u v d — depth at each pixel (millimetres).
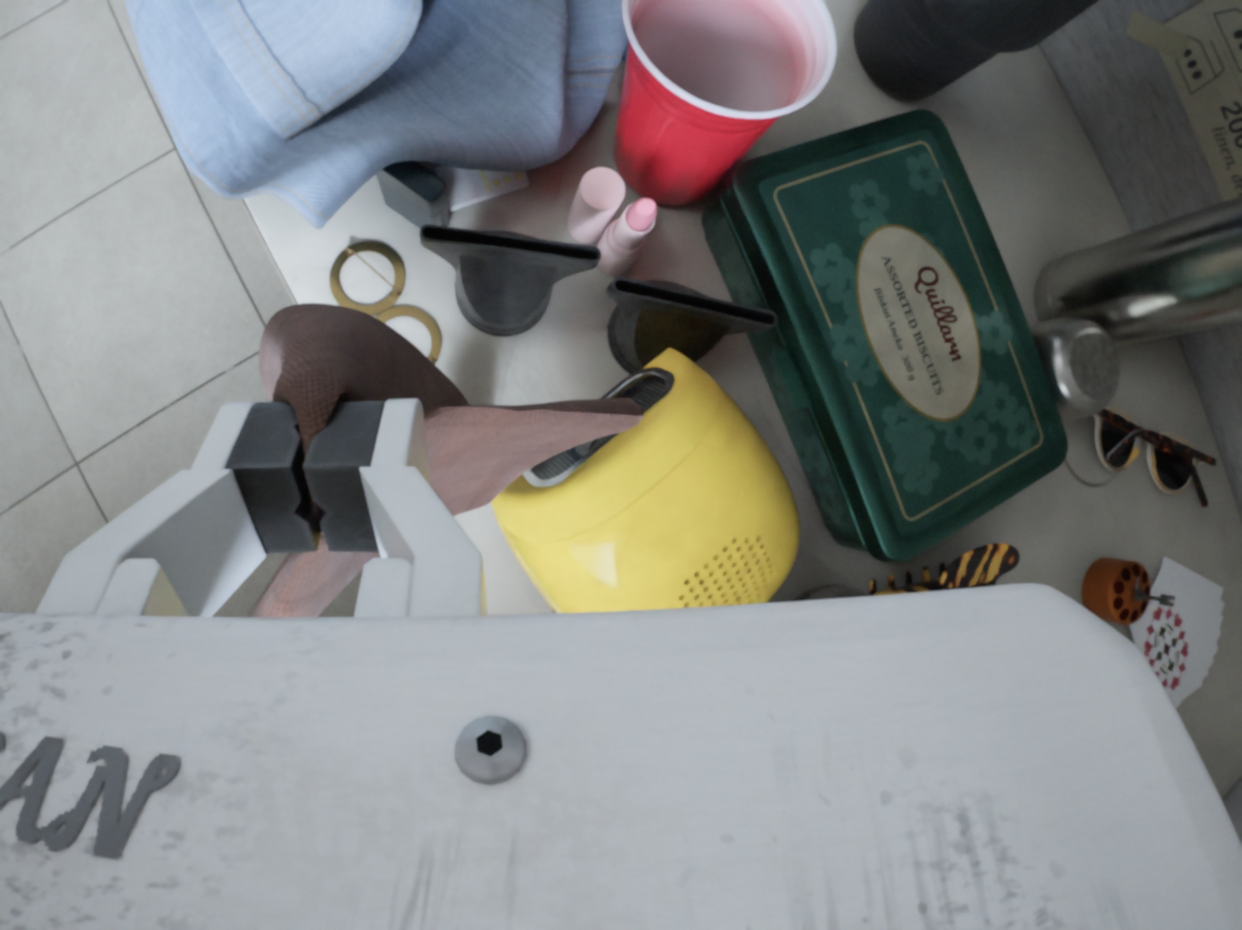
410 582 77
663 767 56
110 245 1038
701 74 358
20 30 990
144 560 75
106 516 1037
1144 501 464
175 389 1064
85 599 70
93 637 59
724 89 359
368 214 353
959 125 431
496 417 130
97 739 51
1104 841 52
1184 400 475
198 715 54
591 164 379
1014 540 436
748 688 62
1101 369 378
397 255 357
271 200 343
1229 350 451
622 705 60
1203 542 479
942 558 423
